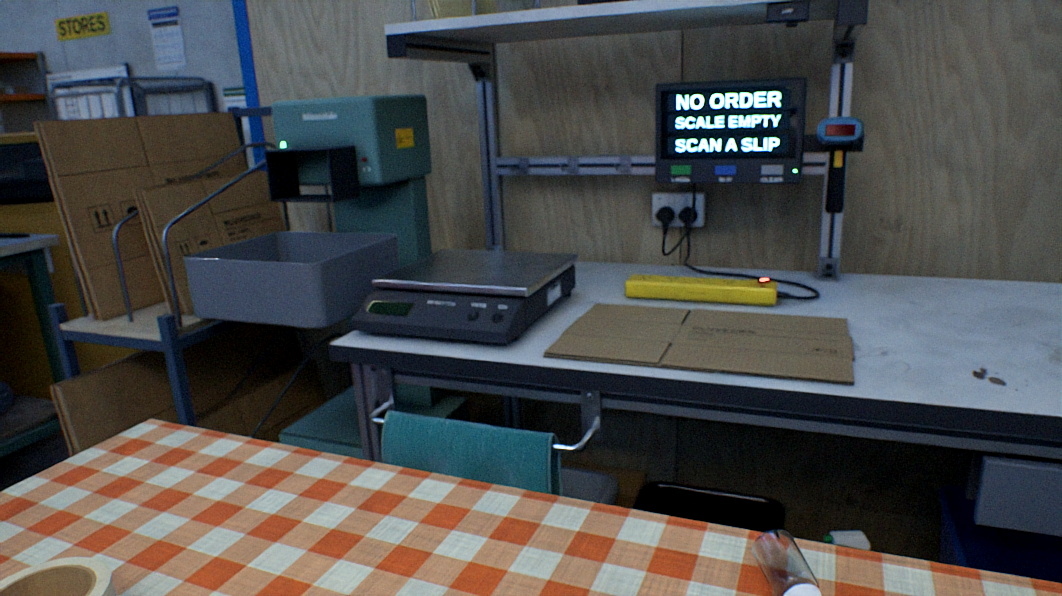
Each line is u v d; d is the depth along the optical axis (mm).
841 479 1682
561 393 1070
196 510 745
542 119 1705
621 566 627
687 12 1126
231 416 1736
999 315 1161
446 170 1839
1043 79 1317
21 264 2547
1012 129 1359
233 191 1691
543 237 1791
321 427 1651
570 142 1696
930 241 1469
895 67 1404
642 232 1693
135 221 1599
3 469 2685
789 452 1711
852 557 622
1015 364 955
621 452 1882
